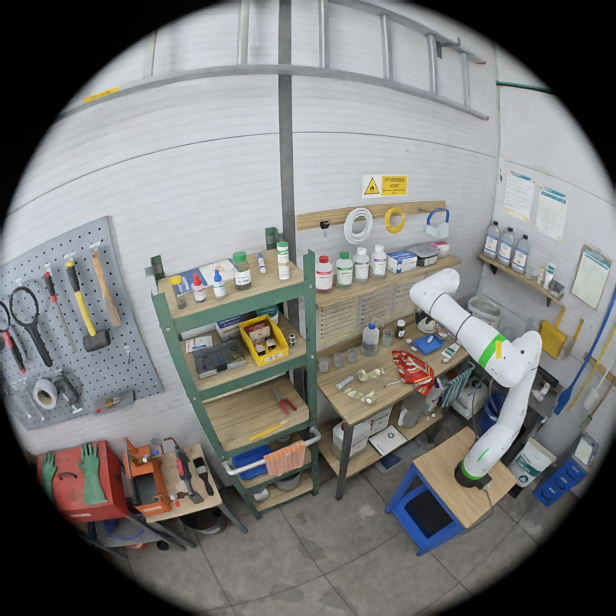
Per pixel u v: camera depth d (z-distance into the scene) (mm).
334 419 1817
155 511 927
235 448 1049
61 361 763
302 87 781
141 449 1112
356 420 1145
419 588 1009
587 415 1197
